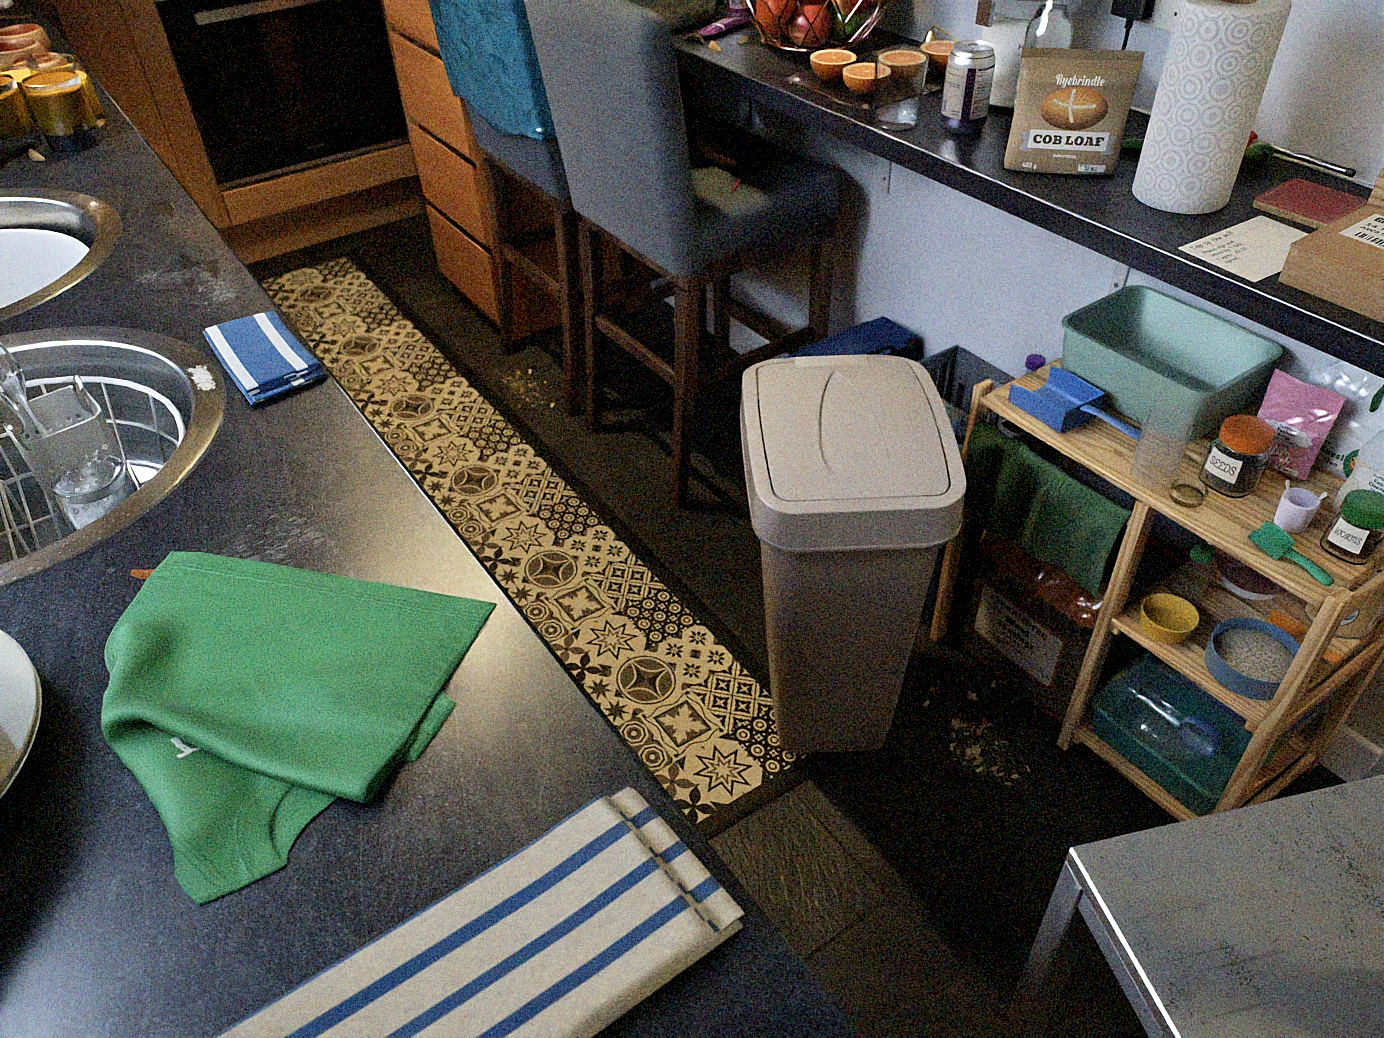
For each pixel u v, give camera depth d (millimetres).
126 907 612
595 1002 549
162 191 1418
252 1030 545
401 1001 555
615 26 1658
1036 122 1346
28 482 1186
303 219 3272
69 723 719
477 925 586
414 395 2652
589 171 2003
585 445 2469
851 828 1664
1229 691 1434
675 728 1824
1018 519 1630
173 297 1185
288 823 650
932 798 1702
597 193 2023
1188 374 1614
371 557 839
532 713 712
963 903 1561
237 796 660
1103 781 1715
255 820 648
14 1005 570
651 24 1612
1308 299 1117
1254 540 1305
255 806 657
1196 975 662
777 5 1710
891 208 2073
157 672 742
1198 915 692
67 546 859
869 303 2247
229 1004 567
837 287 2318
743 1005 557
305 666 744
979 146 1467
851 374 1569
